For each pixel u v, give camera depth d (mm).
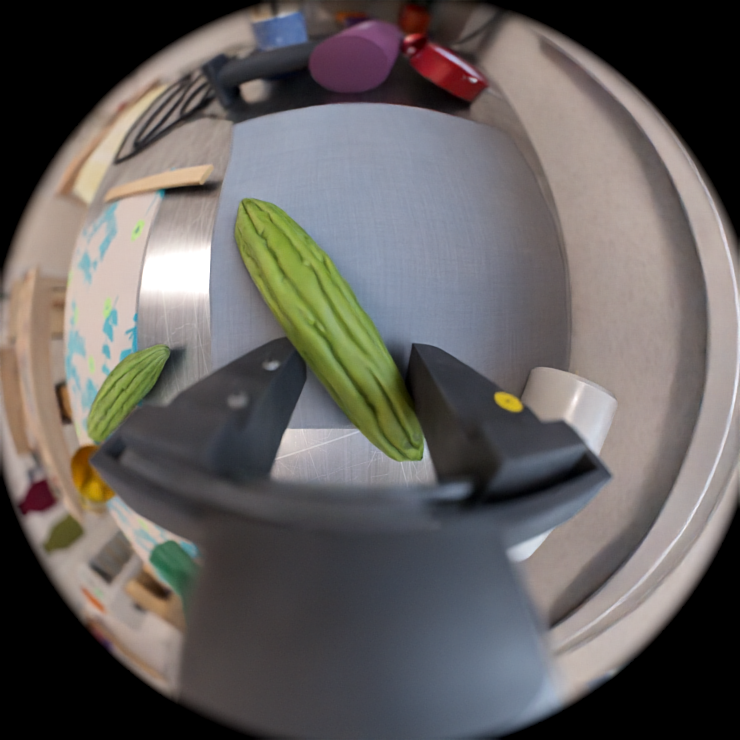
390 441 97
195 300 108
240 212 79
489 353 131
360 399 91
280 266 76
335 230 111
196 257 103
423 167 107
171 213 91
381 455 135
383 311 121
